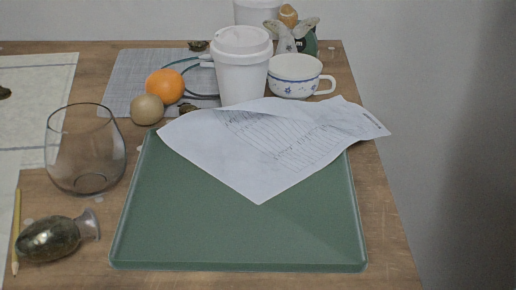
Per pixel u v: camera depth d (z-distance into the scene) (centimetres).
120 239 72.9
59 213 77.6
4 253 71.4
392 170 141.7
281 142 89.4
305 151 88.5
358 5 121.5
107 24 122.6
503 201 146.8
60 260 70.7
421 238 152.2
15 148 89.3
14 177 83.4
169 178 83.2
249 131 91.1
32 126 94.3
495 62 128.2
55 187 82.1
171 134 90.7
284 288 67.2
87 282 67.8
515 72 129.5
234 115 93.4
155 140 91.0
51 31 123.1
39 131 93.1
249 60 88.3
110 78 107.8
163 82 96.6
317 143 89.5
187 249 71.7
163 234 73.8
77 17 121.7
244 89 91.5
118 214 77.5
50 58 114.4
